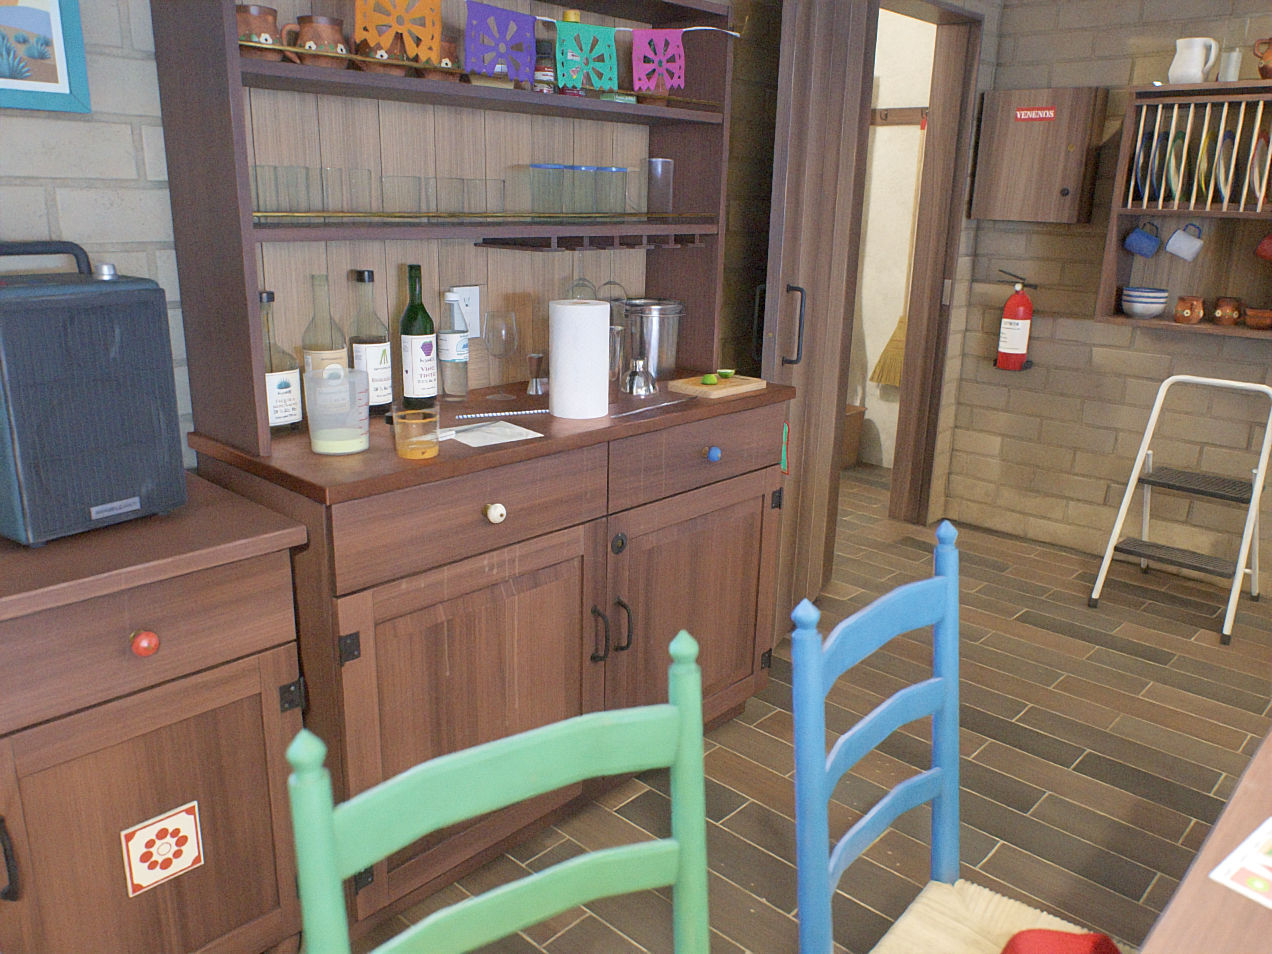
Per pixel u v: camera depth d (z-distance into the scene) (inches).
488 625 74.16
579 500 78.54
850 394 210.97
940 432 167.91
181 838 60.23
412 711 70.45
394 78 68.96
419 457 68.13
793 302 109.37
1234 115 134.49
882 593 141.63
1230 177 128.00
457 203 86.12
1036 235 155.72
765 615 102.59
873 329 204.40
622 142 99.00
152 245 69.21
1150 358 147.89
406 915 76.75
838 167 117.86
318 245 77.45
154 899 60.00
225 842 62.78
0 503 55.47
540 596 77.61
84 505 56.72
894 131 193.25
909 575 148.64
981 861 84.76
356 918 70.85
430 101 79.06
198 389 71.86
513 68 74.37
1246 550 127.75
